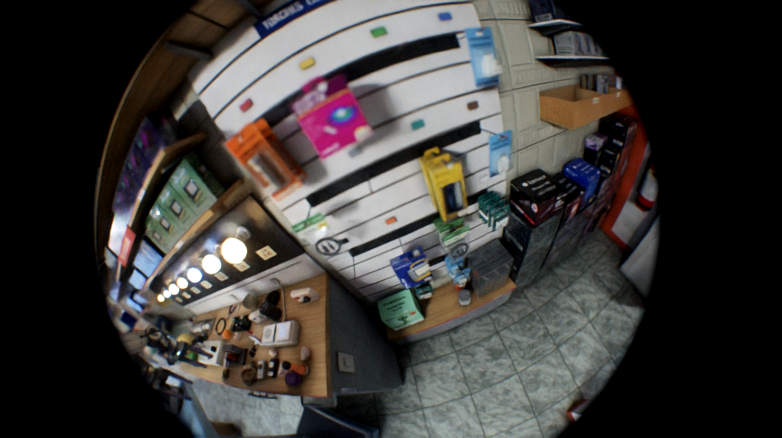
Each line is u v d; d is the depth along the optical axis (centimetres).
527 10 25.0
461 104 47.5
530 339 81.0
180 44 14.5
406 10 29.6
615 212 73.2
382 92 43.6
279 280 84.5
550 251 81.5
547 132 57.1
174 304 95.5
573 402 34.8
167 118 26.2
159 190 38.3
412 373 101.0
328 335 61.0
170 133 27.5
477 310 101.4
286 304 78.4
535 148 61.5
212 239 62.5
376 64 38.3
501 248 83.8
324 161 53.4
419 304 110.6
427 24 31.8
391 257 84.1
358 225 70.5
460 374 87.7
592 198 62.5
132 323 82.2
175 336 94.2
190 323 99.7
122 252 34.2
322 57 35.2
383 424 77.0
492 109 48.9
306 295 70.6
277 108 40.9
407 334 98.6
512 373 71.8
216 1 11.5
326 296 74.2
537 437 32.2
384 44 35.2
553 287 94.8
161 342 27.0
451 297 104.6
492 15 29.3
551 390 49.5
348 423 72.0
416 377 97.7
